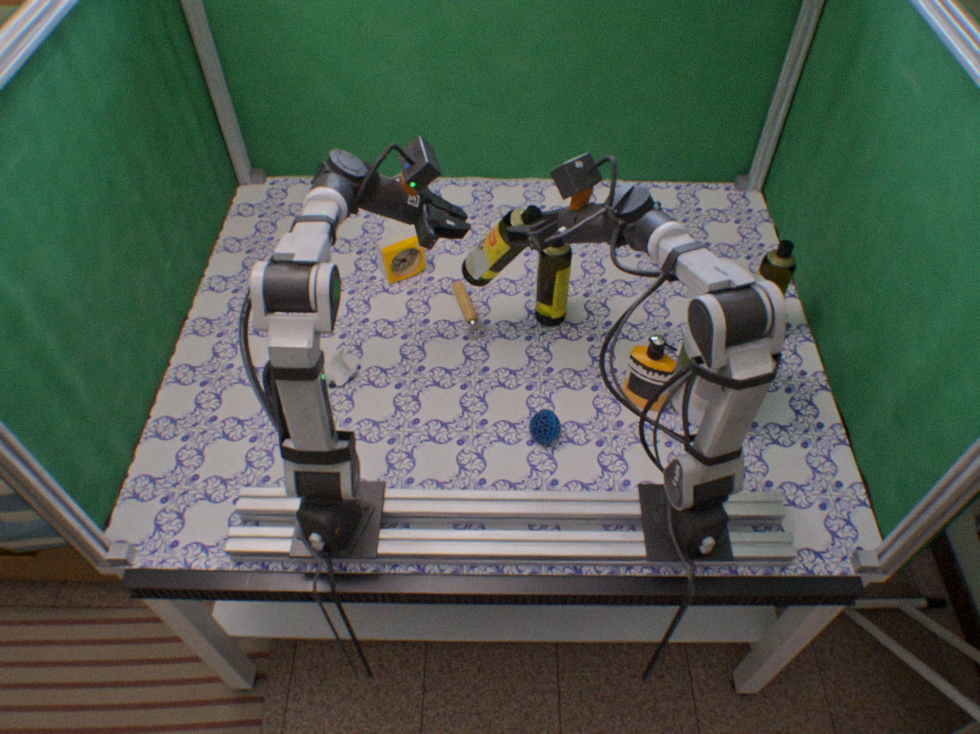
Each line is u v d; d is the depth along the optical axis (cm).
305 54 147.2
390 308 143.6
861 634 174.4
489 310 143.6
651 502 111.8
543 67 149.3
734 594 107.6
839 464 121.9
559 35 143.8
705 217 162.9
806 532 113.8
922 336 103.7
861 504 117.1
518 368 134.3
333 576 102.6
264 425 125.5
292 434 91.9
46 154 96.6
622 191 99.5
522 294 146.6
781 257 126.1
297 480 98.4
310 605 153.7
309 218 90.5
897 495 109.4
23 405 92.9
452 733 159.6
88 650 169.0
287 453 94.8
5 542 148.8
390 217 108.2
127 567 108.8
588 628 151.4
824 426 126.8
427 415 127.3
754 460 122.2
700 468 94.2
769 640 144.1
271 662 168.7
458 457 121.9
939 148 99.4
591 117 158.2
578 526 114.1
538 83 152.2
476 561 108.6
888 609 178.4
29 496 91.9
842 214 128.3
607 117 158.4
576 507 111.7
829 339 133.8
